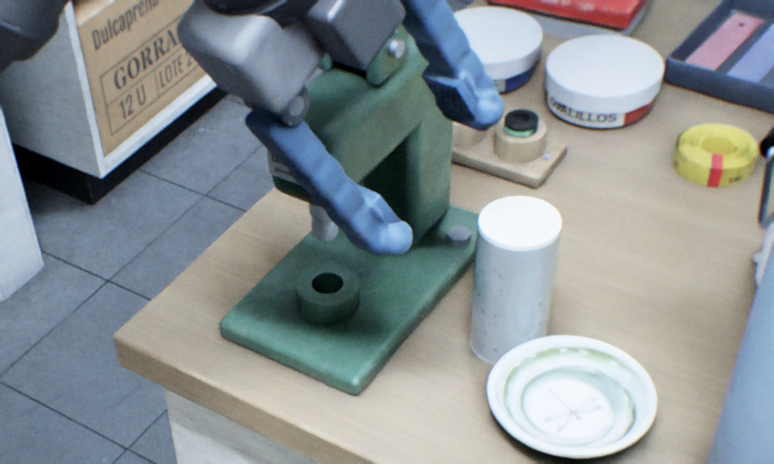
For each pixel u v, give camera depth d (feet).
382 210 1.966
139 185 7.885
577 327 2.524
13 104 7.587
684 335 2.483
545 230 2.246
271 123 1.743
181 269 7.247
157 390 6.537
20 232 7.062
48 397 6.565
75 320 6.995
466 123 2.051
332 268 2.550
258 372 2.504
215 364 2.531
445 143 2.567
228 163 7.984
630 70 2.986
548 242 2.232
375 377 2.467
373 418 2.387
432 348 2.514
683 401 2.356
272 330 2.515
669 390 2.379
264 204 2.909
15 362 6.794
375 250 2.011
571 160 2.933
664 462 2.253
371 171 2.322
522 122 2.859
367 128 2.229
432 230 2.706
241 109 8.425
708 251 2.659
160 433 6.311
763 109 2.997
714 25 3.269
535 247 2.226
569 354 2.401
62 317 7.021
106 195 7.835
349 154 2.209
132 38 7.376
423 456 2.308
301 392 2.453
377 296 2.564
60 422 6.423
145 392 6.533
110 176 7.801
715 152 2.900
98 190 7.752
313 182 1.848
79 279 7.254
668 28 3.314
